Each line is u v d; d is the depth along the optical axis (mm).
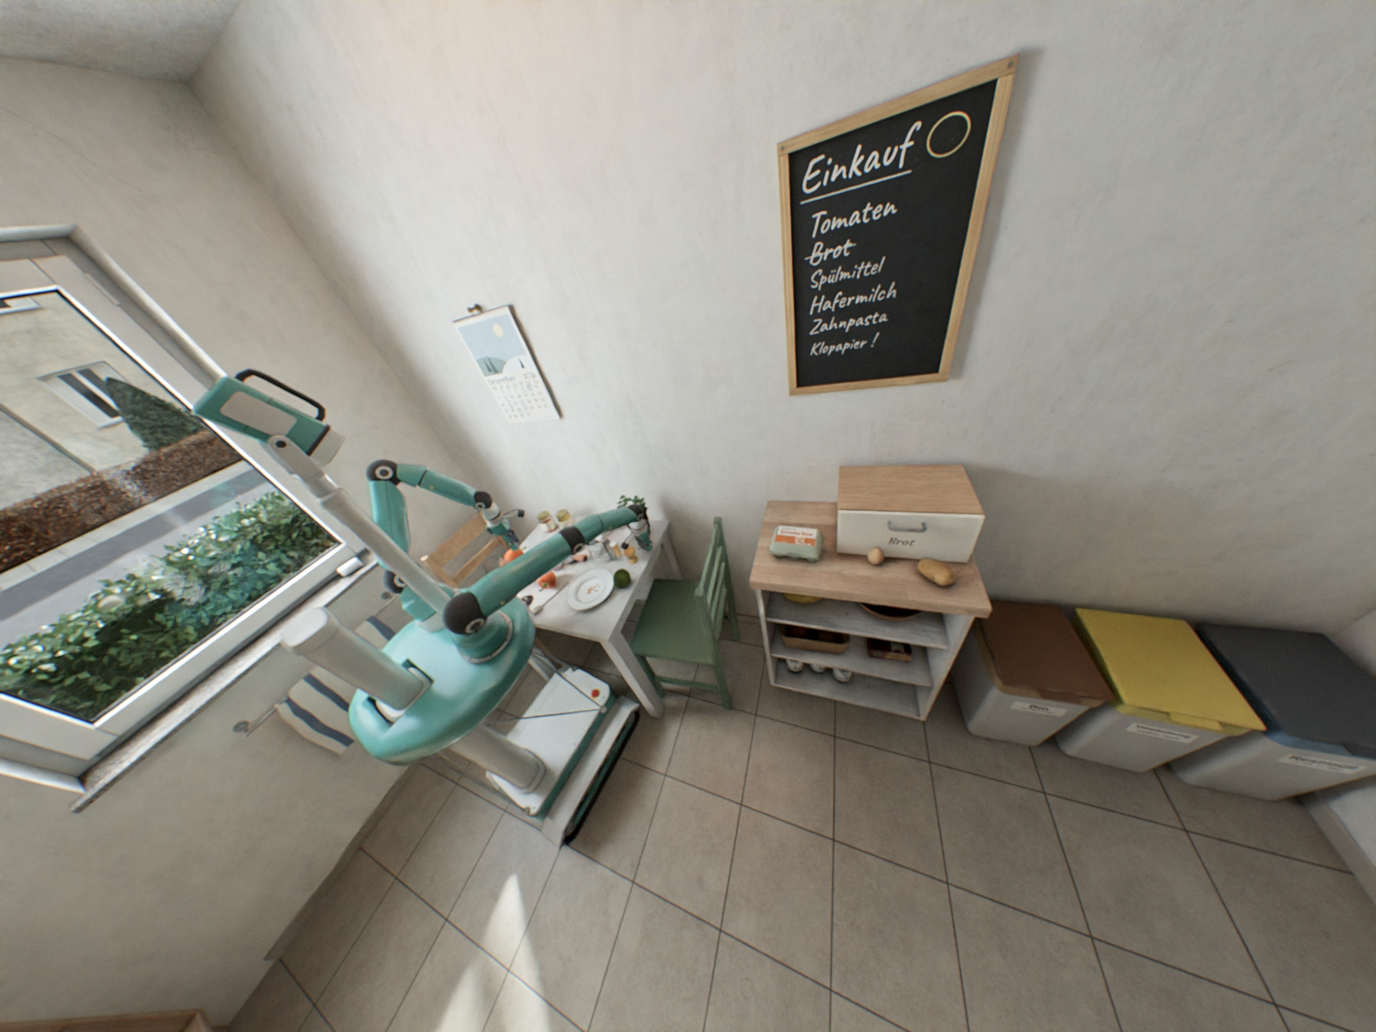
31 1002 881
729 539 1575
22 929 871
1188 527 926
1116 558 1044
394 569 919
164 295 1046
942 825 1165
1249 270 626
